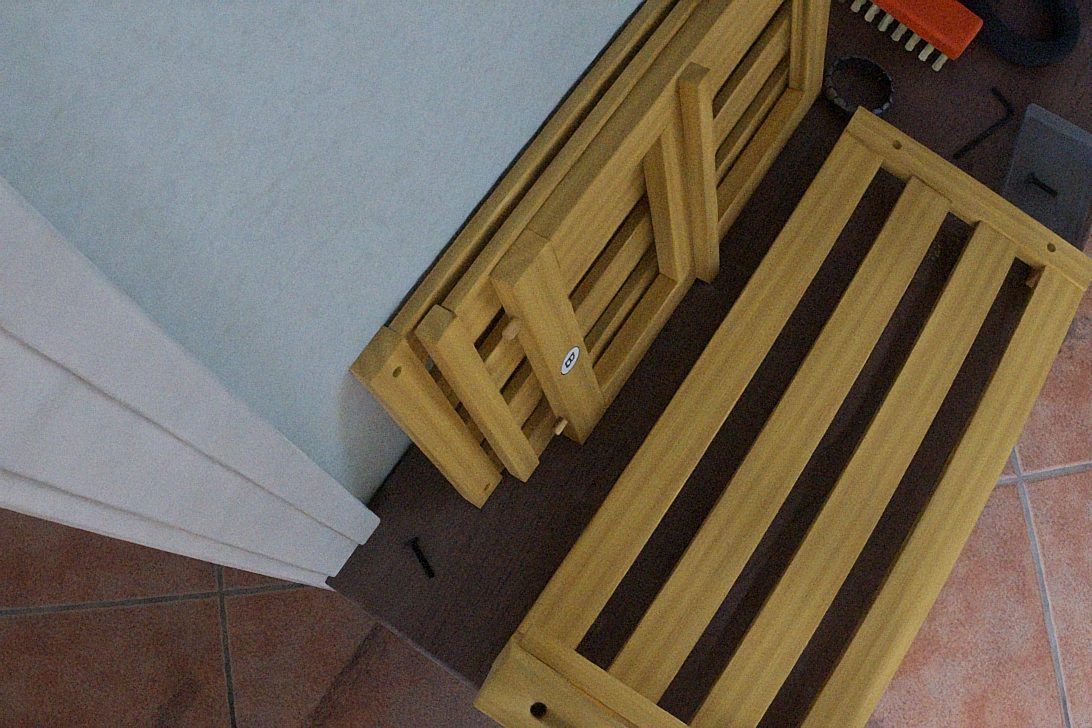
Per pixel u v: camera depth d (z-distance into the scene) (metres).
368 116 0.332
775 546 0.702
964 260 0.723
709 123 0.575
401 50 0.322
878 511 0.665
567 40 0.476
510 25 0.396
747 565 0.698
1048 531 1.166
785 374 0.740
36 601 1.116
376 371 0.479
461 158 0.445
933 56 0.831
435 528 0.701
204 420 0.315
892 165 0.751
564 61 0.494
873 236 0.776
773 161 0.784
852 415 0.732
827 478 0.717
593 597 0.645
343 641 1.115
